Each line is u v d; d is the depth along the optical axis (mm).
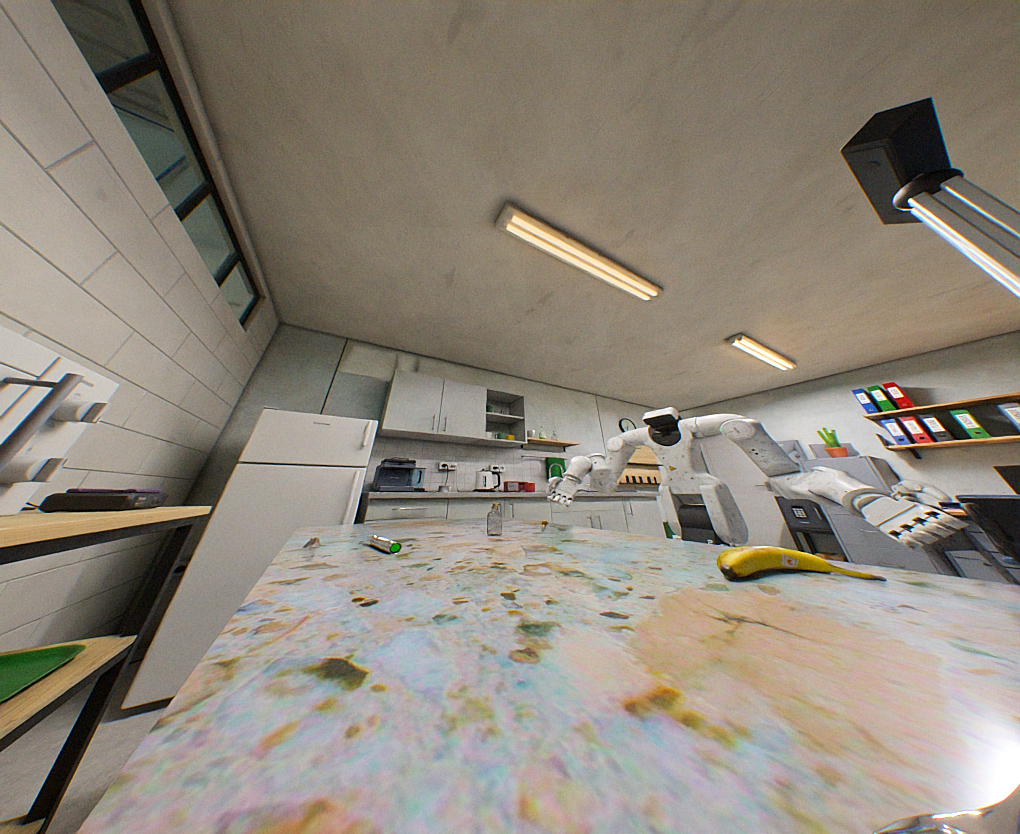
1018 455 2178
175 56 825
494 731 127
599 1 759
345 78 900
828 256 1579
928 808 96
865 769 110
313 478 1374
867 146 187
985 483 2263
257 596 291
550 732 126
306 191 1239
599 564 421
